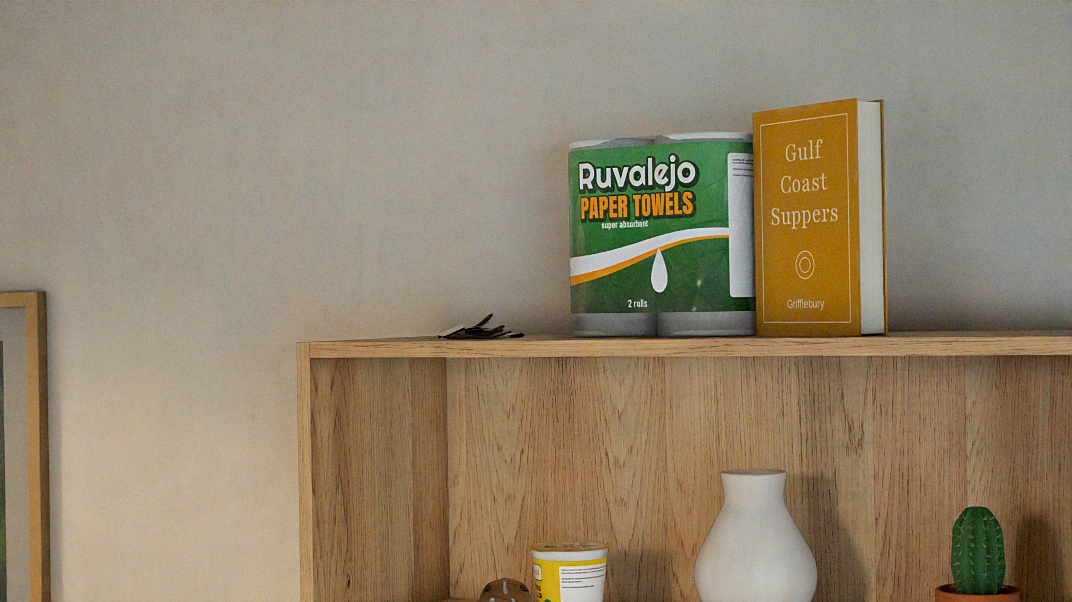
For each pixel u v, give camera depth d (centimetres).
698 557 209.2
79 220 273.3
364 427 227.3
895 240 223.0
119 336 270.4
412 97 250.2
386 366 232.5
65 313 274.4
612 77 238.1
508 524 243.3
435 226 248.8
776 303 203.4
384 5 251.9
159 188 267.4
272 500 259.7
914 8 221.9
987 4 218.4
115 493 270.8
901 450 221.7
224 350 262.9
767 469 212.9
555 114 241.4
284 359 258.7
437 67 248.6
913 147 222.0
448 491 246.9
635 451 235.8
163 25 266.9
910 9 222.1
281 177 258.8
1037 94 216.0
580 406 238.9
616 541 237.0
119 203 270.3
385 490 231.7
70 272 274.0
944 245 220.6
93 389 272.3
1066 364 213.7
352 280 254.2
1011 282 217.3
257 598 260.7
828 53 226.3
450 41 247.8
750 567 203.6
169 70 266.5
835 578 225.1
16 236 278.1
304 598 216.6
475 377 245.2
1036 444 215.2
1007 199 217.5
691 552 232.7
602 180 212.2
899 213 222.8
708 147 205.3
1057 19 215.1
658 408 234.5
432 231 249.0
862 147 193.6
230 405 262.5
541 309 242.4
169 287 266.7
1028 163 216.5
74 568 273.9
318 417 217.8
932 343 186.1
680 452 233.3
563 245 241.0
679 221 206.4
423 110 249.5
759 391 229.0
